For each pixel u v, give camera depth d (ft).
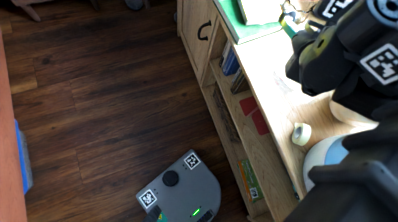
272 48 2.166
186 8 3.578
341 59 0.766
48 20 4.564
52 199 3.570
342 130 1.978
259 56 2.119
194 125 4.241
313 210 0.436
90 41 4.530
